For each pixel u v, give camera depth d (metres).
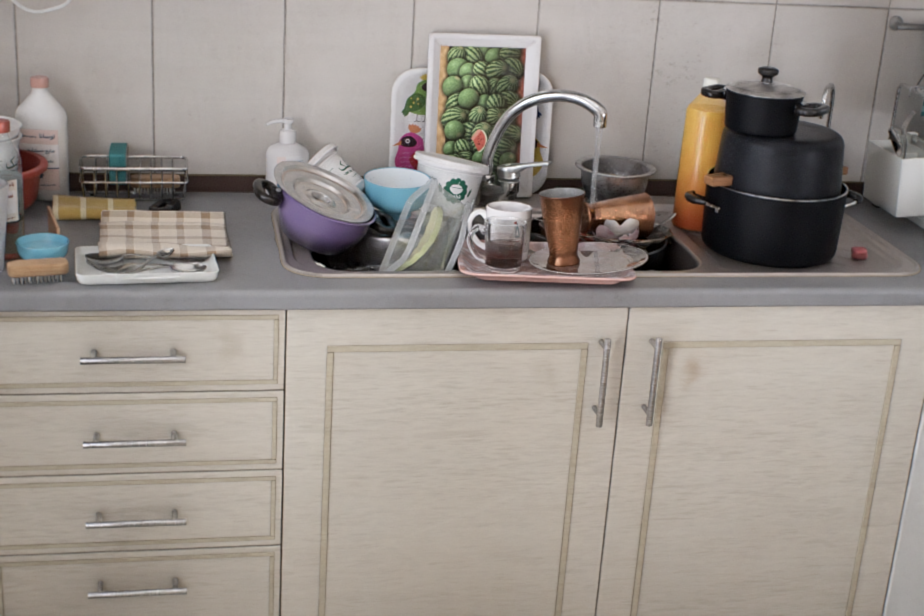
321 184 2.644
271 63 2.819
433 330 2.455
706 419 2.621
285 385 2.444
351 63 2.849
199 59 2.790
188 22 2.761
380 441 2.511
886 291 2.574
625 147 3.022
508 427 2.549
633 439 2.607
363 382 2.465
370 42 2.841
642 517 2.669
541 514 2.627
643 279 2.530
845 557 2.792
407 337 2.450
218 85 2.815
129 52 2.761
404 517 2.575
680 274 2.558
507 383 2.518
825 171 2.606
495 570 2.651
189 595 2.549
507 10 2.870
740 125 2.600
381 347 2.445
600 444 2.597
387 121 2.905
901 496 2.765
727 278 2.565
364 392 2.472
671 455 2.634
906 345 2.645
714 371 2.588
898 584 2.840
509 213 2.513
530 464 2.585
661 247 2.802
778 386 2.624
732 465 2.667
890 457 2.728
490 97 2.896
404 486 2.552
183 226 2.600
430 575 2.629
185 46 2.777
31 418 2.375
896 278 2.628
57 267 2.311
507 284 2.459
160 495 2.469
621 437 2.600
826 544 2.772
